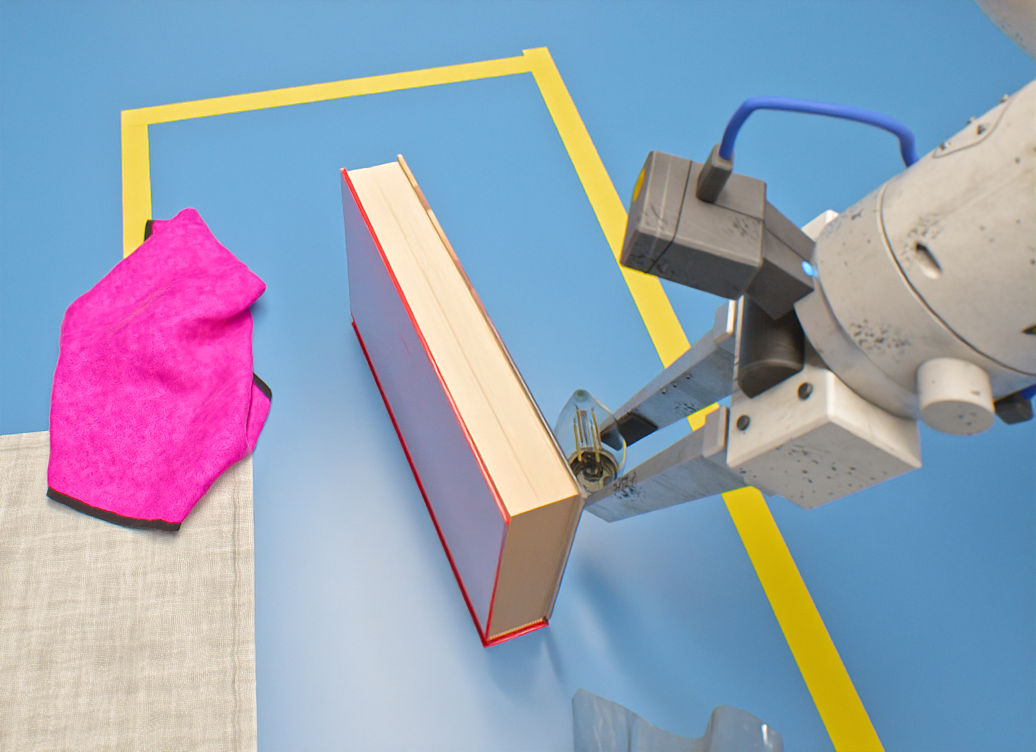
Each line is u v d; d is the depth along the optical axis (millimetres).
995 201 262
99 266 690
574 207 700
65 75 855
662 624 490
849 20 836
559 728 460
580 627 492
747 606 494
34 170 768
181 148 775
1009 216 259
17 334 651
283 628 501
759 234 315
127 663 493
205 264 656
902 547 510
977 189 268
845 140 731
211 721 471
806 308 320
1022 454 542
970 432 281
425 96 801
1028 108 261
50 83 848
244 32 883
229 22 896
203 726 470
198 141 780
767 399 339
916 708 455
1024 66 777
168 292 631
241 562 527
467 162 741
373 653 490
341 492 554
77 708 480
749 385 344
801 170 711
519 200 709
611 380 594
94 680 488
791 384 331
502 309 639
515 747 455
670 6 868
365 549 529
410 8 893
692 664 476
